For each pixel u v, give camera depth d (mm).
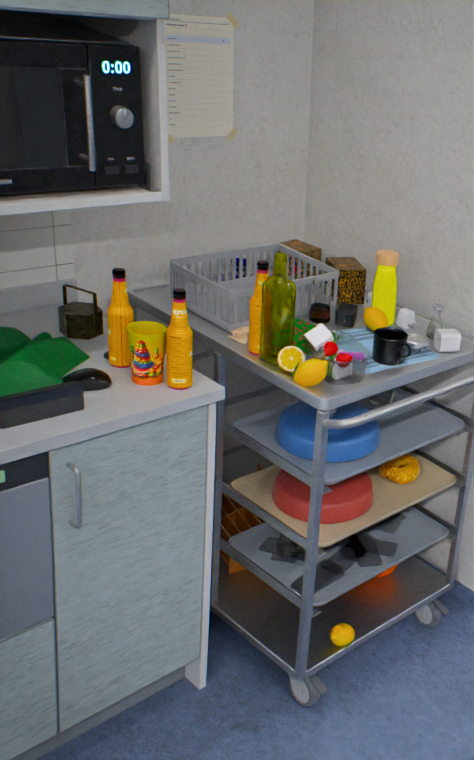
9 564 1975
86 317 2293
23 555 1991
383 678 2700
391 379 2264
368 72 2677
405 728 2548
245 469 3240
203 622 2484
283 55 2728
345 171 2837
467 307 2661
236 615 2621
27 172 1893
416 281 2764
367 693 2641
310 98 2853
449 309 2707
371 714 2575
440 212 2636
